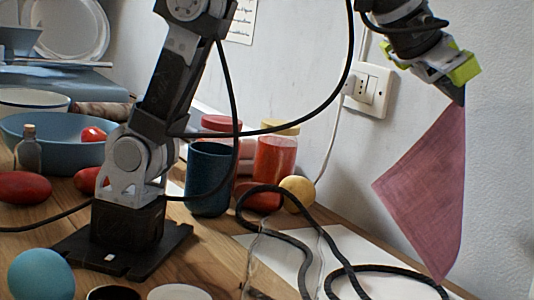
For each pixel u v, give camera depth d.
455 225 0.728
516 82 0.765
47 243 0.760
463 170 0.720
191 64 0.698
